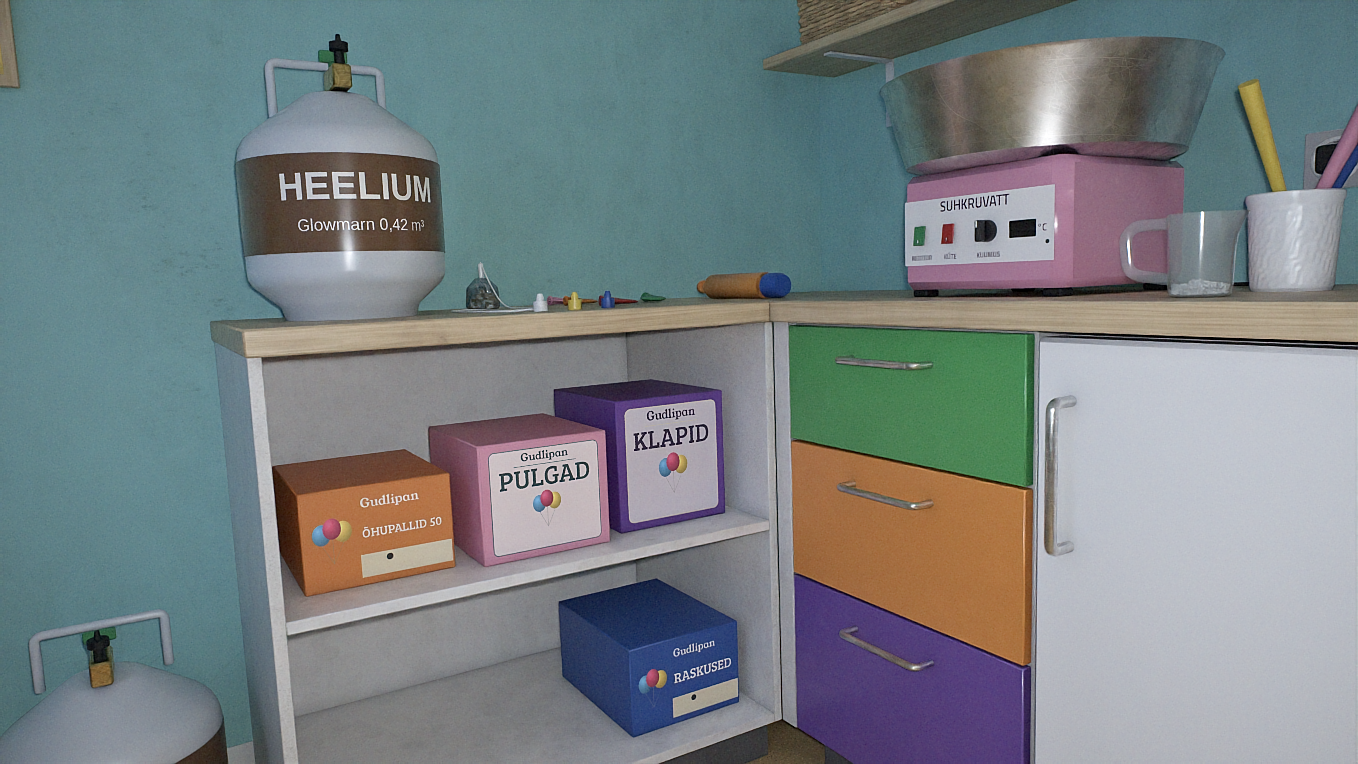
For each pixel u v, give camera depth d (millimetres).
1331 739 861
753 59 2112
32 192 1417
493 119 1797
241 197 1323
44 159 1422
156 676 1355
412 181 1341
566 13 1860
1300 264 1080
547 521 1427
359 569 1308
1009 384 1143
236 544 1554
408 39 1698
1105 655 1061
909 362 1243
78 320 1463
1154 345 978
